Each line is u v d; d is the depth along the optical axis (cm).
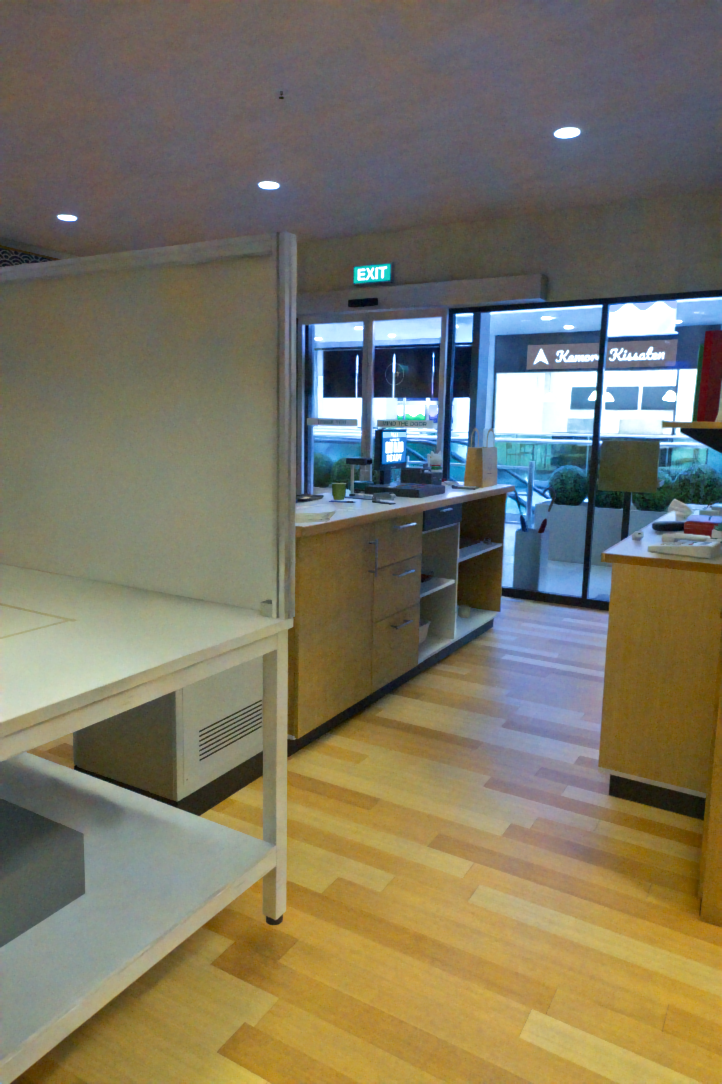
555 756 312.0
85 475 230.3
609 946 201.0
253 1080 159.2
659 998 183.9
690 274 498.2
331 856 238.1
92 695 142.4
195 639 174.5
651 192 492.9
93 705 144.1
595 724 345.9
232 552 203.7
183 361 204.0
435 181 474.3
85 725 143.0
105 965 157.6
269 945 198.3
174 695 244.0
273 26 293.2
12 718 128.5
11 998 149.1
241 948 197.1
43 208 559.2
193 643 171.4
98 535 230.8
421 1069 162.5
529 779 291.5
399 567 362.4
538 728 339.8
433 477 438.3
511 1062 164.8
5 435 247.7
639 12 280.6
